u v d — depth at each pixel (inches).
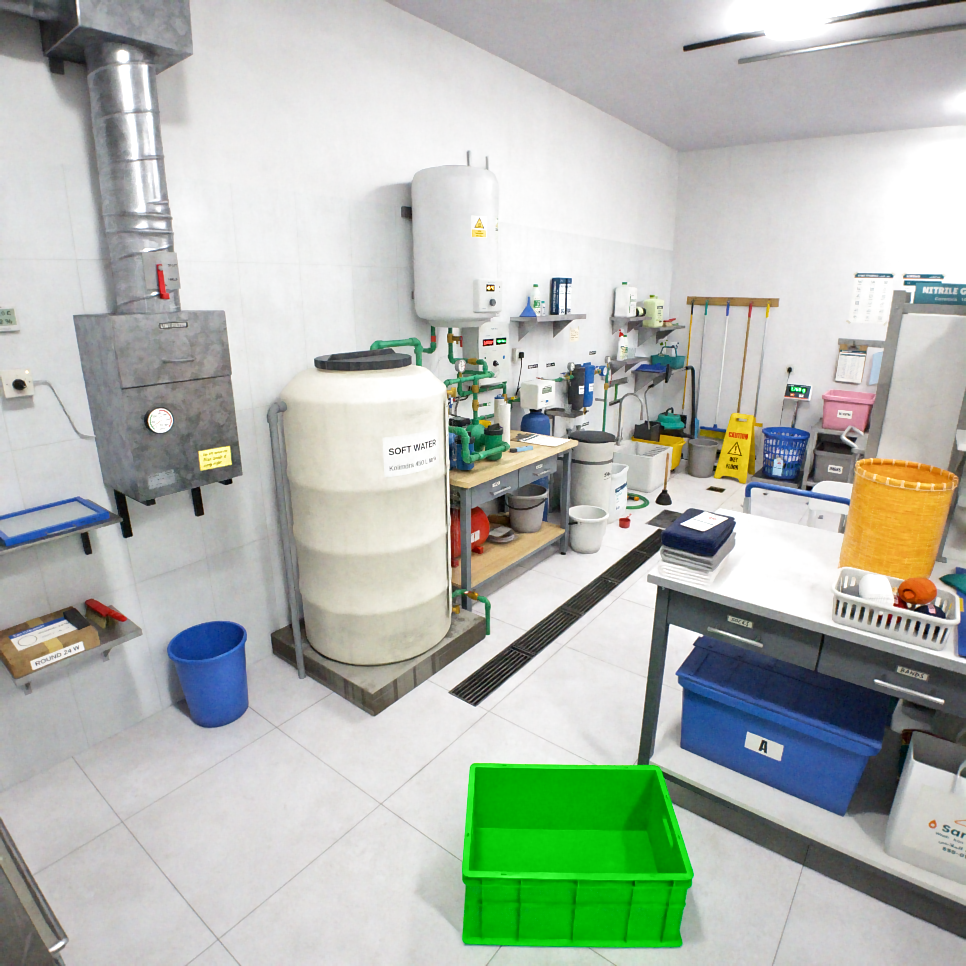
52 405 75.40
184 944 59.30
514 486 129.17
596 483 160.22
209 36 81.69
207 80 82.90
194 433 79.17
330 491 90.64
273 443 91.35
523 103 141.08
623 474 175.73
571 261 171.17
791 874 67.28
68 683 82.91
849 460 193.29
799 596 62.61
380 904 64.56
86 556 82.19
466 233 110.08
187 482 79.64
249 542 103.55
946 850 57.18
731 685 71.25
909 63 124.55
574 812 72.90
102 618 80.16
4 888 28.60
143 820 74.49
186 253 85.58
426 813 76.90
